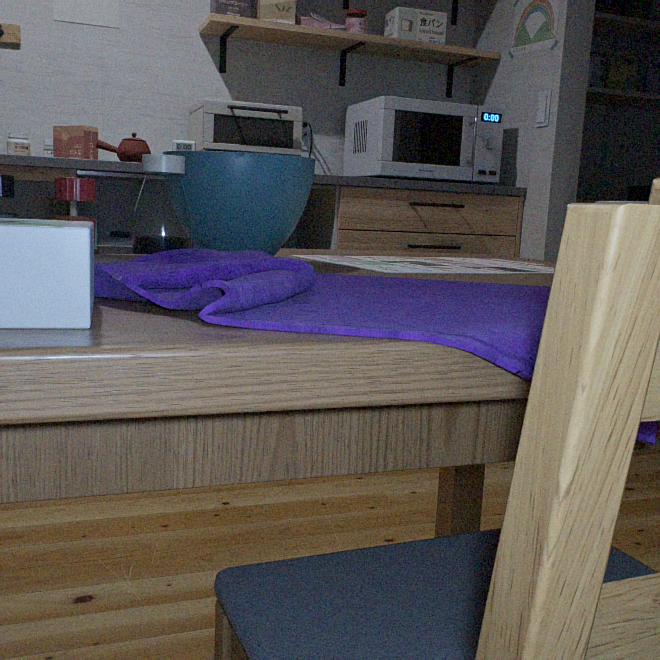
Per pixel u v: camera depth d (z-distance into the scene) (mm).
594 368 243
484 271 894
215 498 1984
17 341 333
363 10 2727
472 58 2857
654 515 2009
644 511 2034
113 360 331
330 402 371
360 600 654
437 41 2806
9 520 1790
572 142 2589
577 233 244
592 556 270
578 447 251
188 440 415
